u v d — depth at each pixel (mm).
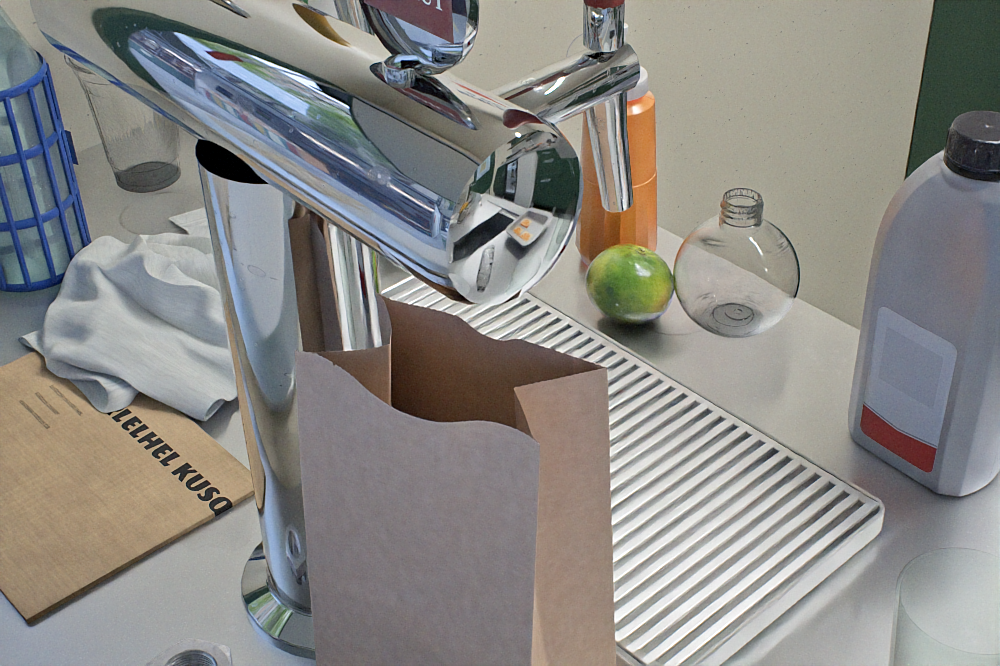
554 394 603
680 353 1014
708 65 1887
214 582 846
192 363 1001
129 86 673
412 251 537
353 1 775
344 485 642
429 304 1031
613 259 1012
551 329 1002
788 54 2006
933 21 2232
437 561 634
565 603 680
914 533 863
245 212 643
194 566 858
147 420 964
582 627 697
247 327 687
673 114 1881
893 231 831
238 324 692
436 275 536
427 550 634
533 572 602
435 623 656
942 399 848
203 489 907
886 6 2131
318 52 583
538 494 577
